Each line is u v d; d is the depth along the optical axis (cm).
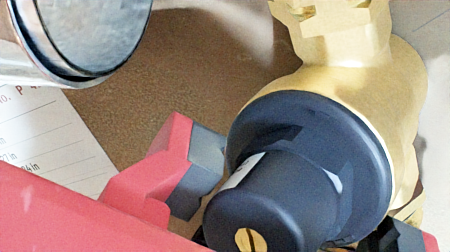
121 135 29.8
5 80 19.7
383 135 17.3
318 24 18.3
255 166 16.5
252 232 15.9
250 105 18.2
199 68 26.3
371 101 17.8
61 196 12.1
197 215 30.8
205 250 13.0
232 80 26.0
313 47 19.2
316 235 15.9
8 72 18.8
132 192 14.1
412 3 21.7
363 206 17.8
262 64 25.1
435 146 24.3
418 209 24.0
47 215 11.6
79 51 21.7
